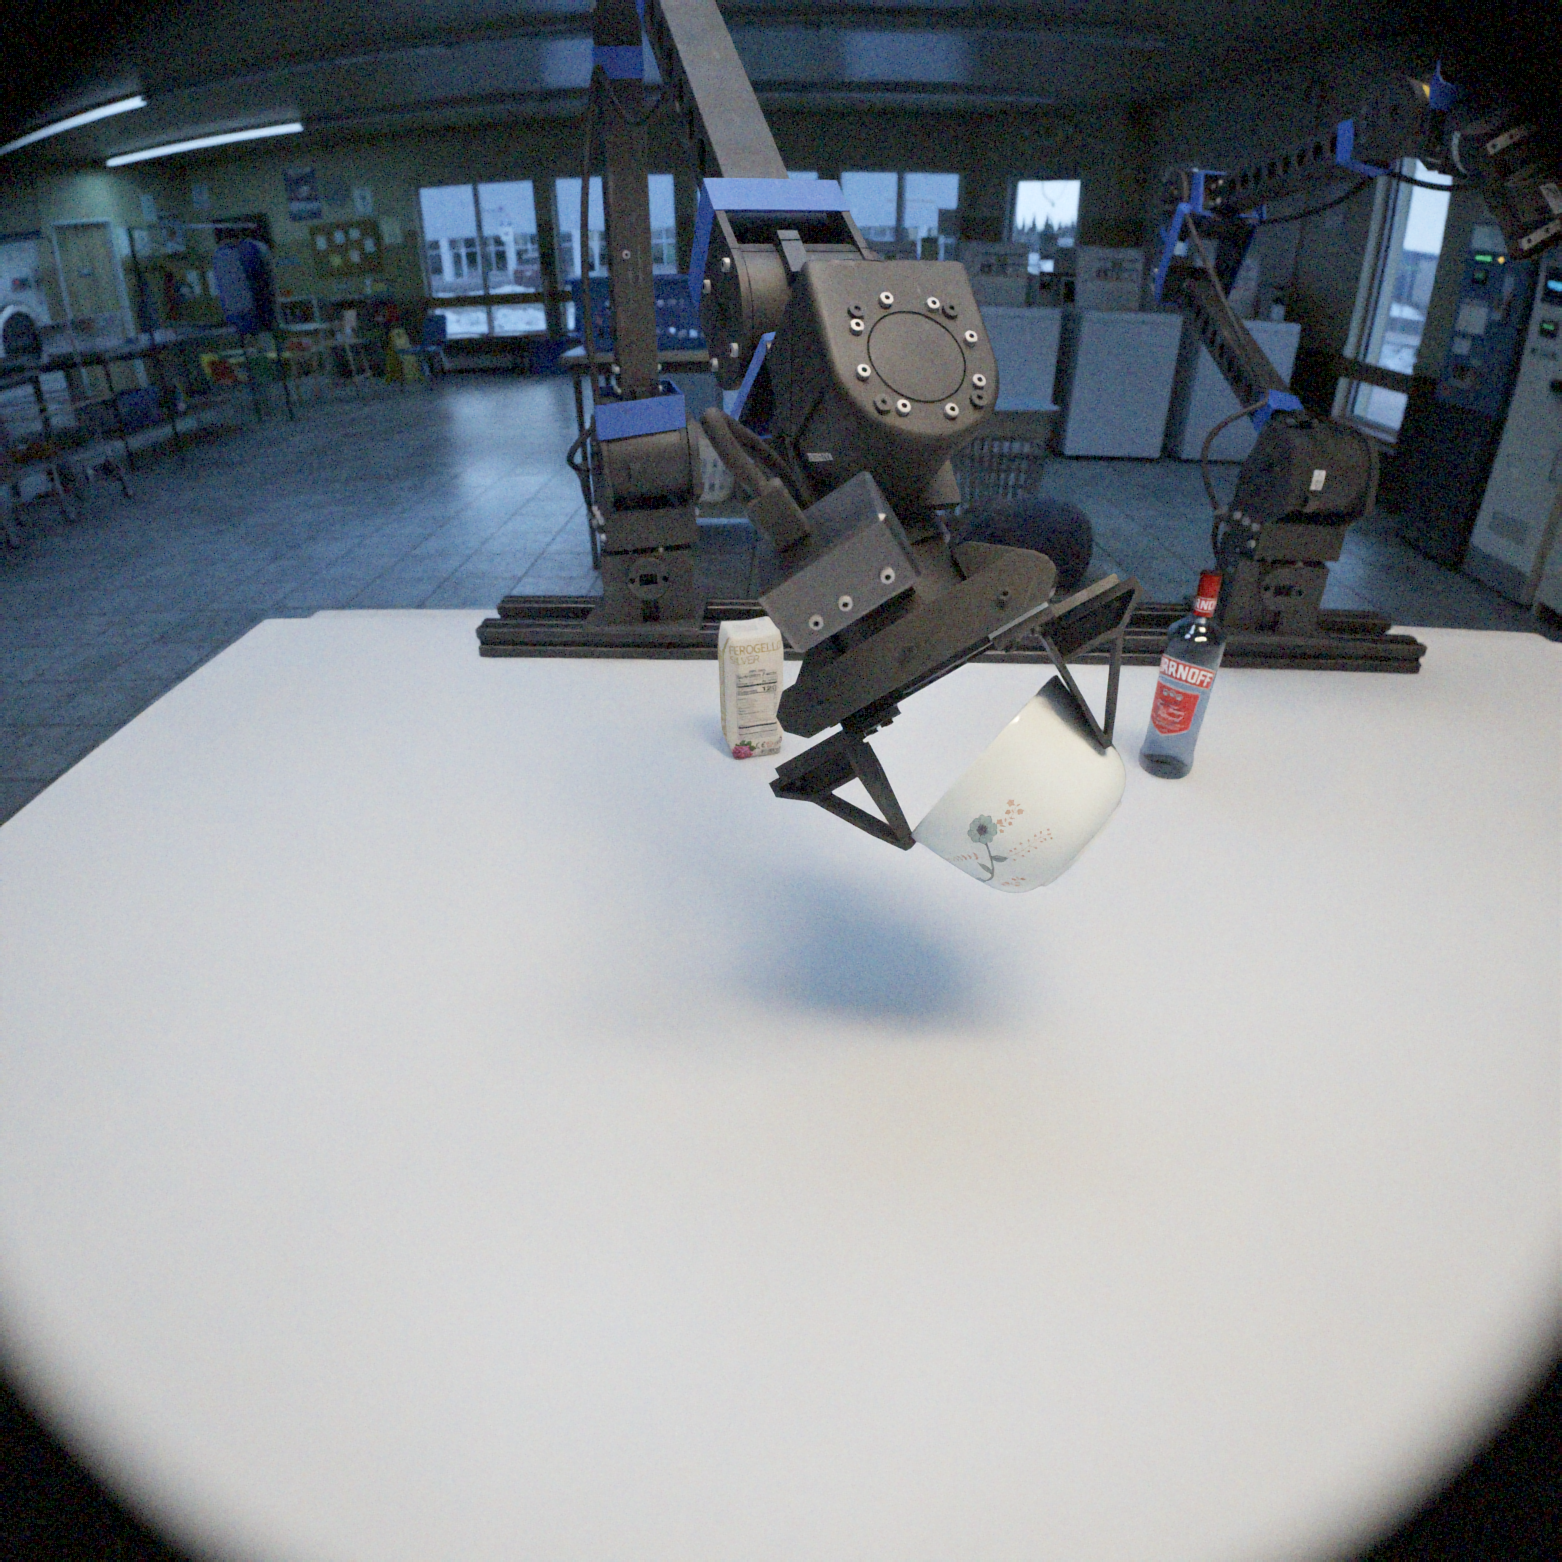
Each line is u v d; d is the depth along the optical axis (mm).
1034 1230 341
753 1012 446
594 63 573
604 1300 318
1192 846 565
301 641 876
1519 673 804
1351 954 473
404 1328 305
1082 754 324
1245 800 612
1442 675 797
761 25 5031
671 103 426
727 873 544
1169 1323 305
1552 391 2996
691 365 3256
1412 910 504
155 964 470
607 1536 248
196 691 778
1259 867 545
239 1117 384
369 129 8402
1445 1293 302
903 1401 286
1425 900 511
